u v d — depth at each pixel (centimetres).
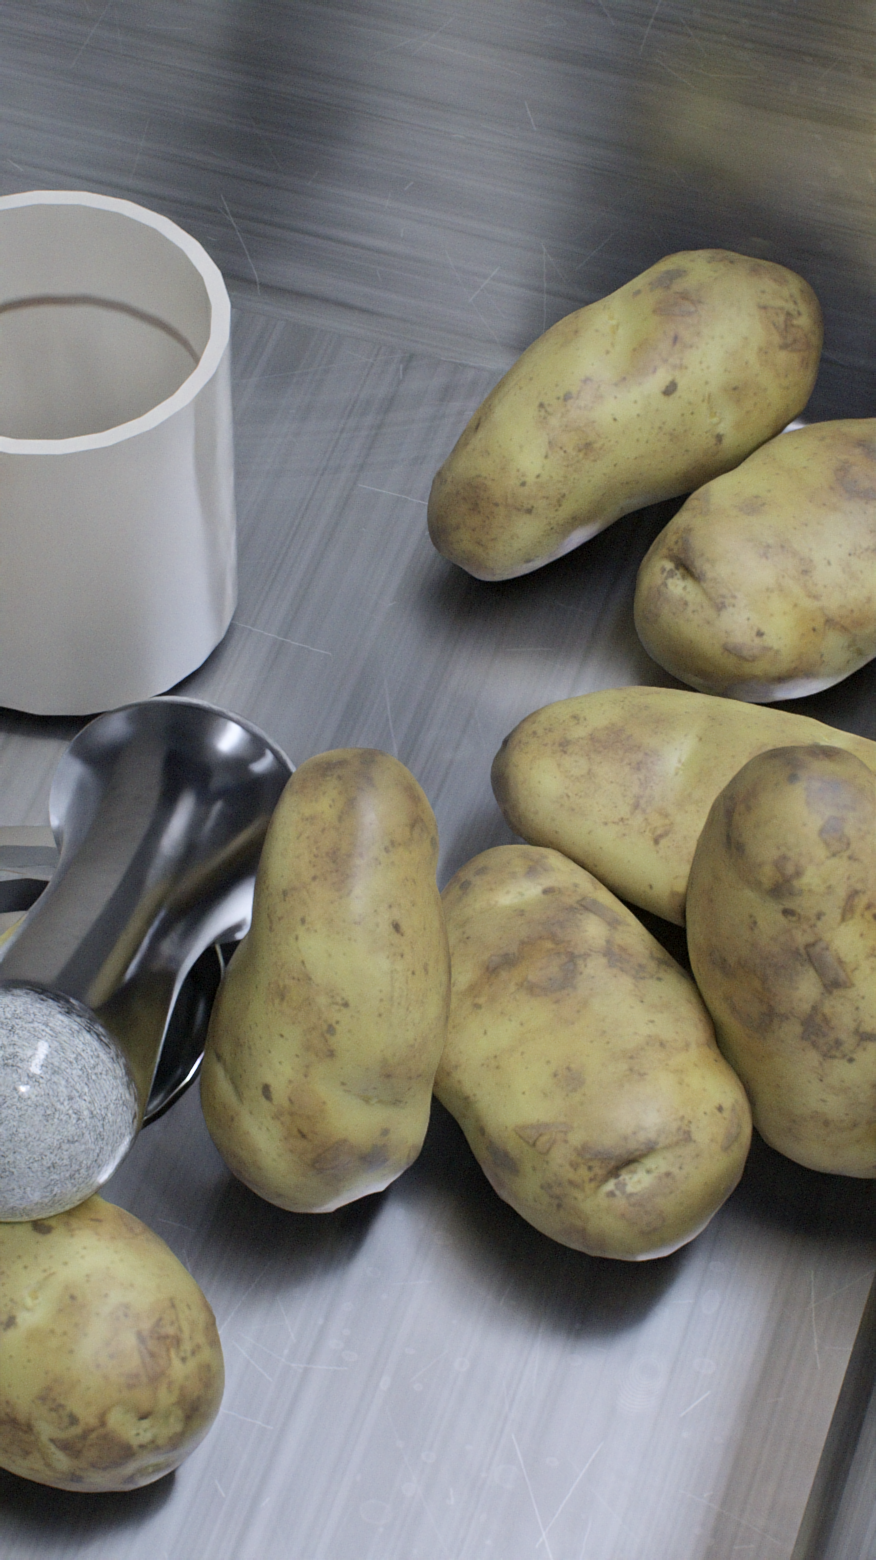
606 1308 82.4
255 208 97.9
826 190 91.8
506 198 95.1
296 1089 79.0
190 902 81.7
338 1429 80.6
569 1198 80.2
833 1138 81.4
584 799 85.6
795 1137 81.9
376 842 77.5
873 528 89.7
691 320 90.4
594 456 90.7
